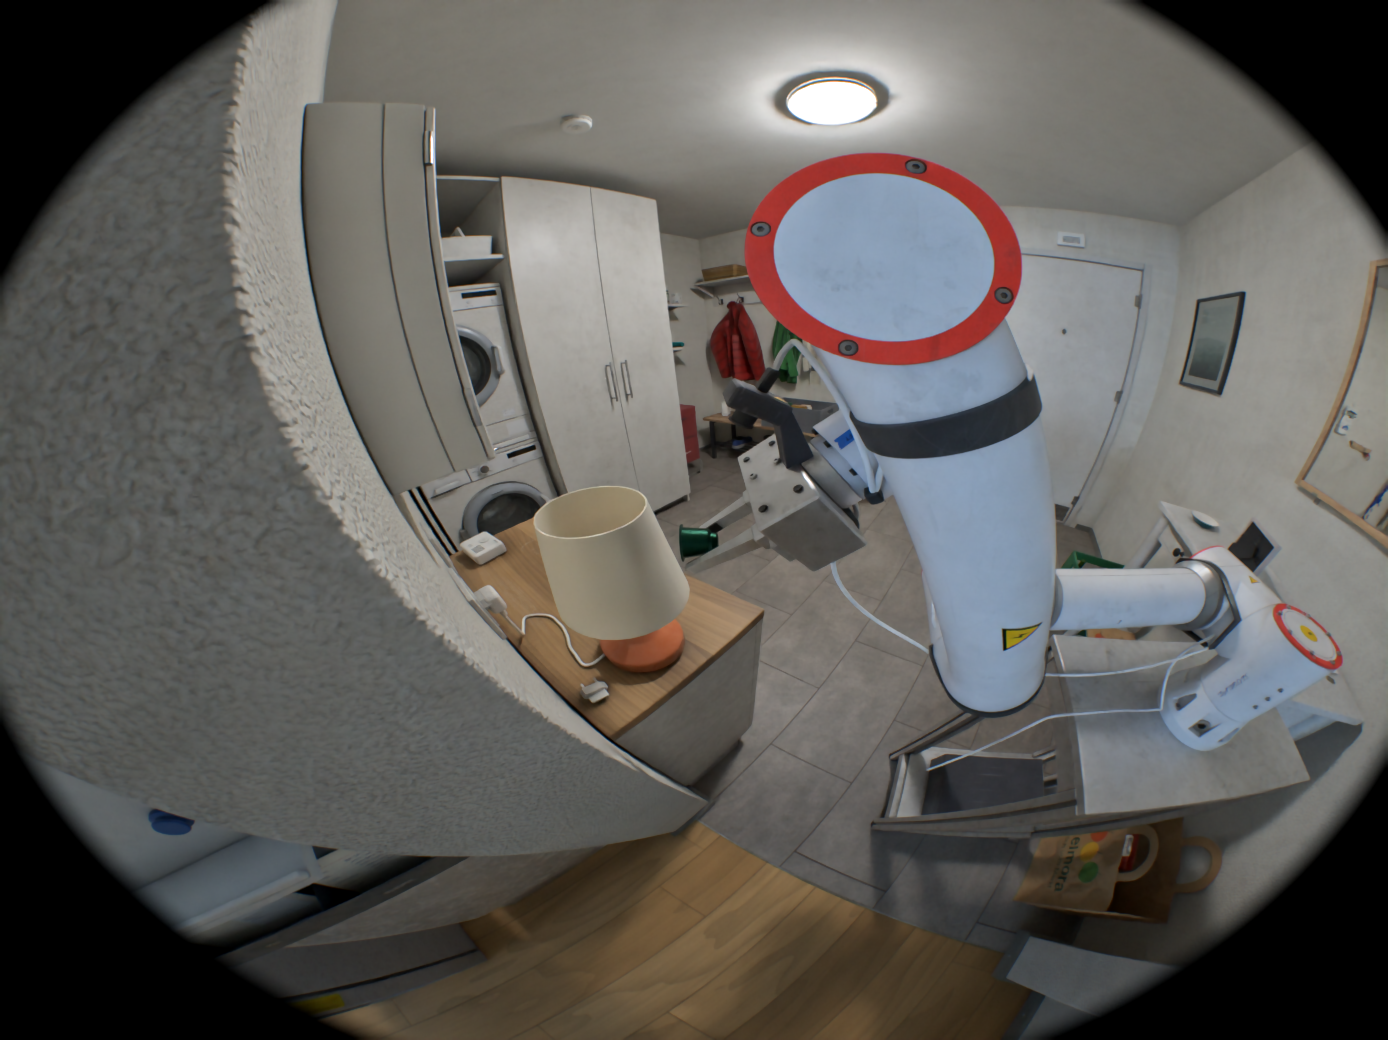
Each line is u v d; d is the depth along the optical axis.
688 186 1.276
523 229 0.986
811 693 1.071
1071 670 0.295
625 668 0.401
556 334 1.339
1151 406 1.091
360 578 0.062
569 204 1.043
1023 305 1.350
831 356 0.116
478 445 0.272
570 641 0.460
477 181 0.753
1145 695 0.211
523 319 1.200
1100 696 0.243
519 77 0.295
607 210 1.175
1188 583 0.196
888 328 0.084
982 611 0.142
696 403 3.161
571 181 1.058
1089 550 1.511
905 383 0.100
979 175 0.792
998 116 0.354
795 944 0.251
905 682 1.048
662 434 2.054
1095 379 1.282
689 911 0.371
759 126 0.692
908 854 0.458
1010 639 0.144
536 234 1.035
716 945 0.265
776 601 1.536
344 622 0.059
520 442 1.512
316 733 0.050
